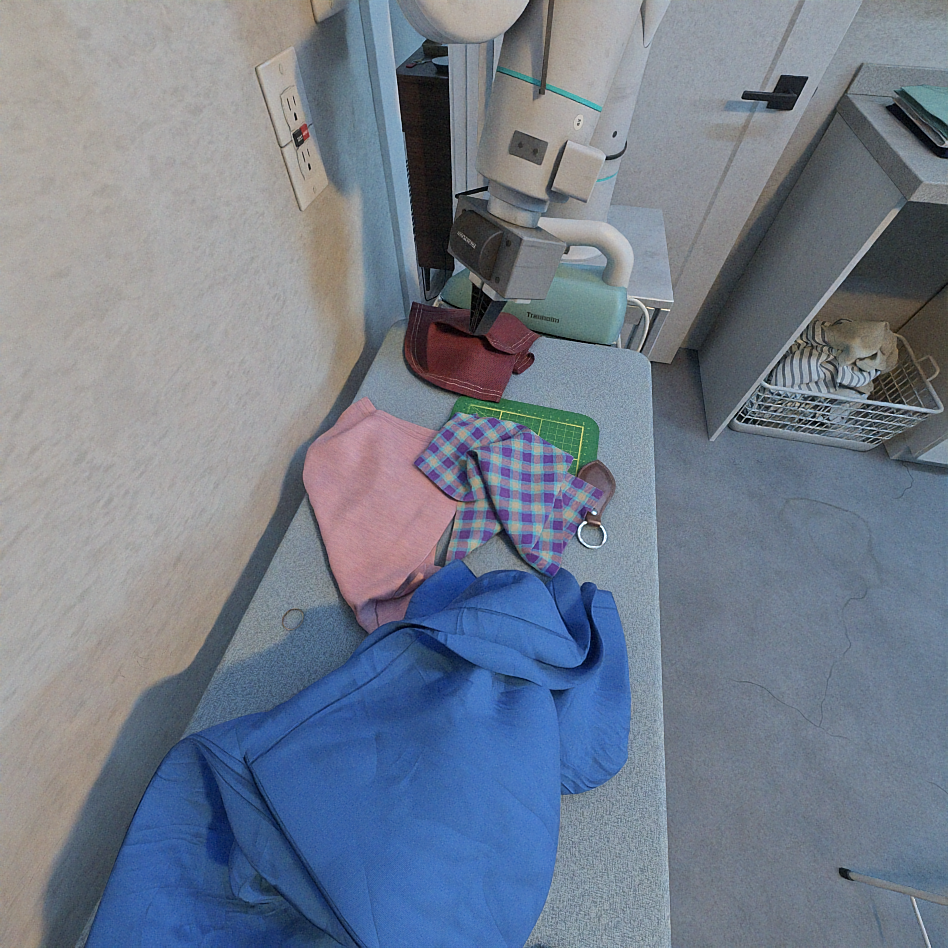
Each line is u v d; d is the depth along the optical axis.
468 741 0.213
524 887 0.205
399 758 0.213
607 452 0.478
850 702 1.120
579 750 0.287
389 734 0.224
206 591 0.412
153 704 0.371
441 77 1.410
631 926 0.267
